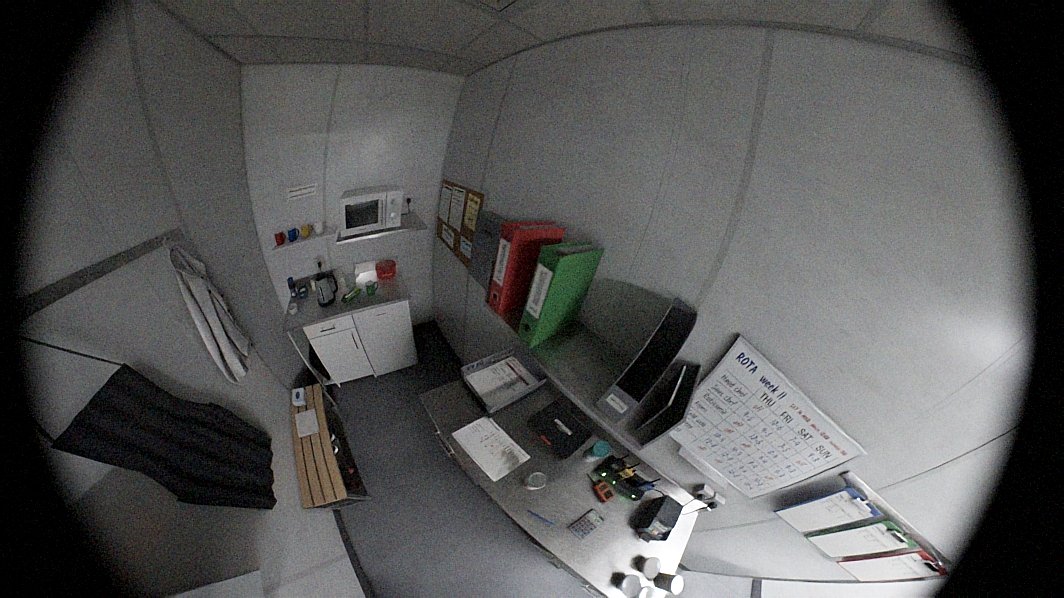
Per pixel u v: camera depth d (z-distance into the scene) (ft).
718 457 1.210
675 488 1.620
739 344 1.231
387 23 0.869
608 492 1.835
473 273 4.157
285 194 2.239
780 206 0.722
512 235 2.138
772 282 0.928
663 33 0.729
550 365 2.143
